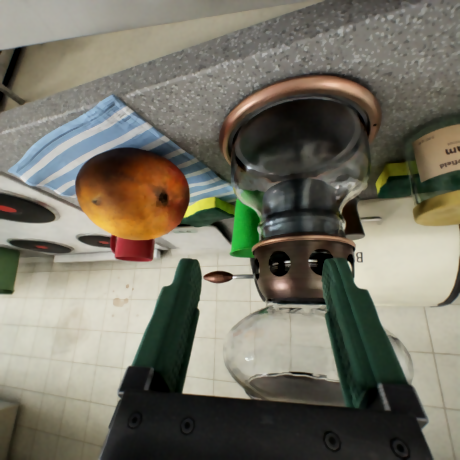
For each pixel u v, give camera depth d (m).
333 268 0.139
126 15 0.159
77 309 0.962
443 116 0.270
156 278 0.887
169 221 0.319
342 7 0.197
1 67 0.370
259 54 0.212
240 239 0.414
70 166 0.386
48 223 0.650
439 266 0.424
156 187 0.295
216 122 0.289
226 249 0.819
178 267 0.153
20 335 1.019
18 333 1.026
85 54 0.380
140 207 0.288
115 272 0.954
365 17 0.187
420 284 0.450
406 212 0.430
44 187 0.459
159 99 0.260
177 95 0.254
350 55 0.210
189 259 0.158
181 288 0.139
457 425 0.536
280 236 0.232
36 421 0.877
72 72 0.377
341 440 0.073
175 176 0.315
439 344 0.584
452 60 0.212
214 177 0.397
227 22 0.294
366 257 0.455
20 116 0.313
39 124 0.301
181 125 0.295
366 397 0.096
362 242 0.453
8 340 1.032
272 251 0.236
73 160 0.370
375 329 0.108
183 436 0.078
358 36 0.196
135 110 0.275
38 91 0.394
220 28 0.295
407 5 0.178
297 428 0.076
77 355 0.901
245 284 0.776
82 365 0.882
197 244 0.743
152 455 0.075
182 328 0.123
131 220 0.291
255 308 0.745
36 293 1.058
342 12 0.195
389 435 0.072
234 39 0.226
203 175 0.398
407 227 0.428
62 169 0.395
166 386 0.112
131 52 0.341
